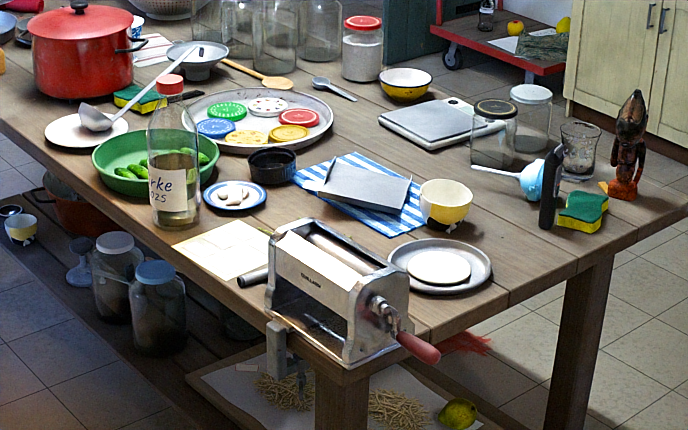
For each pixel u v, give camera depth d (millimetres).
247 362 2543
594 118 4350
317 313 1682
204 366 2562
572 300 2187
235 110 2356
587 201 2001
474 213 2002
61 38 2305
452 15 5015
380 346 1594
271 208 1999
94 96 2383
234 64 2604
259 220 1961
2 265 3305
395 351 1638
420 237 1919
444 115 2329
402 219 1966
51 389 2773
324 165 2149
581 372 2247
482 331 3072
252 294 1744
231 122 2299
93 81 2366
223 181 2089
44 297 3157
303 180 2090
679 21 3835
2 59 2539
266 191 2057
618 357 2968
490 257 1865
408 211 1992
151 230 1916
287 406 2395
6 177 3831
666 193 2094
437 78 4765
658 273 3367
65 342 2962
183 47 2582
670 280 3331
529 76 4498
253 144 2172
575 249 1895
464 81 4744
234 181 2052
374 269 1585
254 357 2564
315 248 1605
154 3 2838
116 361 2896
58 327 3024
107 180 2031
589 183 2123
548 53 4511
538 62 4417
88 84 2365
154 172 1866
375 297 1532
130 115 2354
